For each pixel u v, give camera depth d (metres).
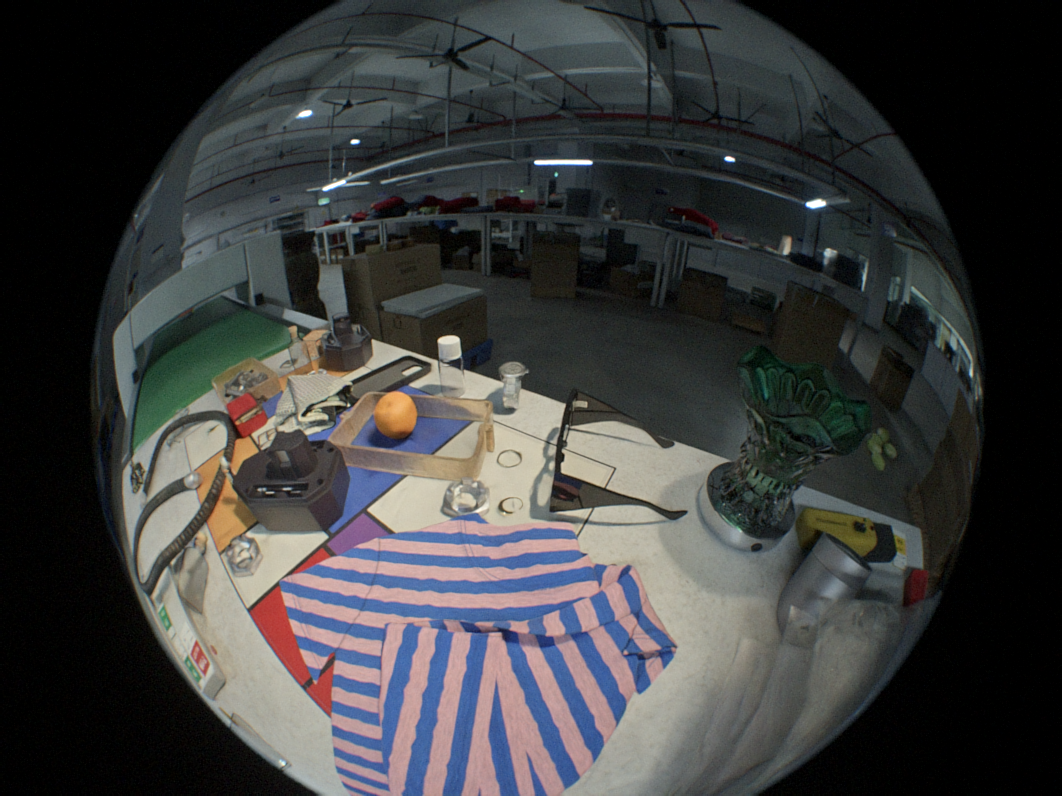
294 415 0.412
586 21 2.528
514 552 0.271
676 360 2.335
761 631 0.200
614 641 0.196
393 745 0.114
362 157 9.785
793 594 0.205
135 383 0.457
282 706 0.109
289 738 0.074
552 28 2.923
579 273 4.173
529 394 0.516
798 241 12.136
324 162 8.996
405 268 1.754
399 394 0.389
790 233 12.197
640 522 0.317
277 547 0.246
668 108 5.296
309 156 7.894
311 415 0.401
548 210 3.984
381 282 1.650
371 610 0.216
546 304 3.324
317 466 0.285
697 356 2.433
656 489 0.356
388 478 0.349
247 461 0.274
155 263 1.133
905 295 7.266
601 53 3.520
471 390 0.519
